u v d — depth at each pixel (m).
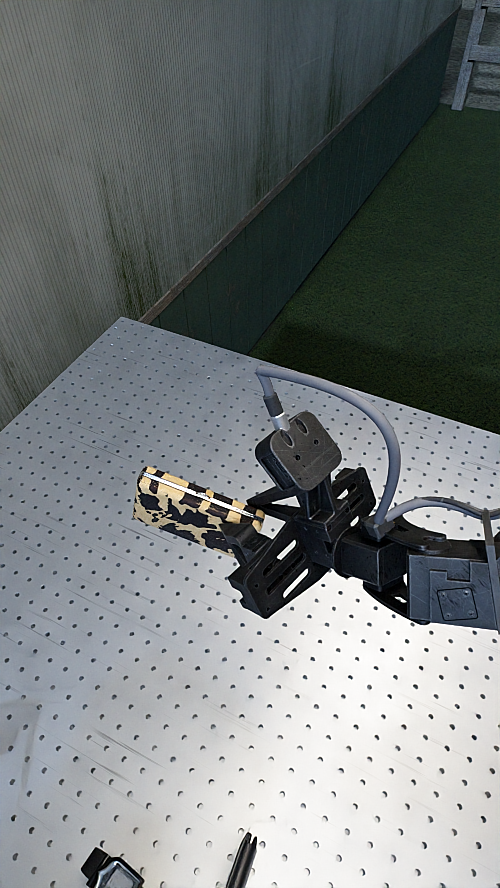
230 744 0.637
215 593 0.759
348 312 2.545
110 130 1.164
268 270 2.240
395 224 3.058
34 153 1.010
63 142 1.062
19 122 0.960
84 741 0.643
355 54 2.277
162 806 0.599
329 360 2.331
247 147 1.722
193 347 1.104
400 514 0.371
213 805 0.599
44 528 0.834
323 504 0.400
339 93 2.263
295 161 2.094
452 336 2.415
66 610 0.748
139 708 0.665
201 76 1.385
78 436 0.955
